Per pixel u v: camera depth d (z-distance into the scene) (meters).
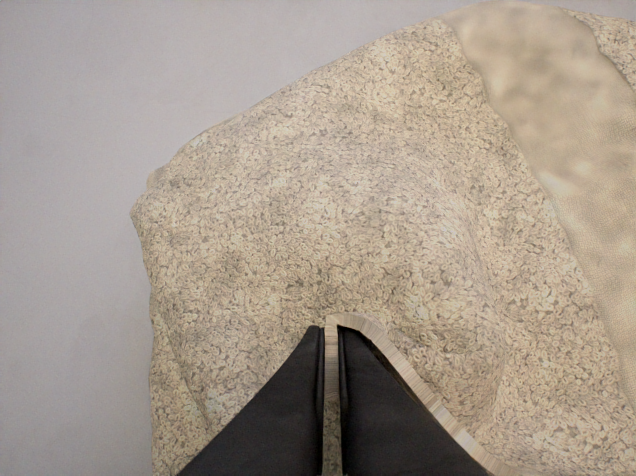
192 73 0.245
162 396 0.186
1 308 0.228
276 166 0.178
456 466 0.081
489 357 0.141
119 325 0.215
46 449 0.206
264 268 0.169
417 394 0.134
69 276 0.226
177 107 0.241
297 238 0.166
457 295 0.148
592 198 0.173
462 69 0.192
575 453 0.156
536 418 0.164
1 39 0.275
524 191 0.183
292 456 0.086
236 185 0.180
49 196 0.240
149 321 0.213
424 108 0.195
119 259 0.224
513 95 0.188
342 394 0.110
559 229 0.174
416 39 0.195
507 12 0.192
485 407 0.154
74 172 0.241
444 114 0.194
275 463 0.083
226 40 0.247
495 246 0.180
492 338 0.143
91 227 0.231
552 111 0.183
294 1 0.246
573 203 0.175
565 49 0.184
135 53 0.255
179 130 0.237
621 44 0.181
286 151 0.181
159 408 0.184
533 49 0.186
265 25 0.245
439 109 0.194
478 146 0.191
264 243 0.169
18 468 0.206
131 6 0.264
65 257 0.229
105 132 0.244
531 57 0.186
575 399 0.162
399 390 0.109
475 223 0.182
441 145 0.192
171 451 0.178
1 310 0.228
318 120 0.188
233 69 0.241
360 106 0.192
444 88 0.194
